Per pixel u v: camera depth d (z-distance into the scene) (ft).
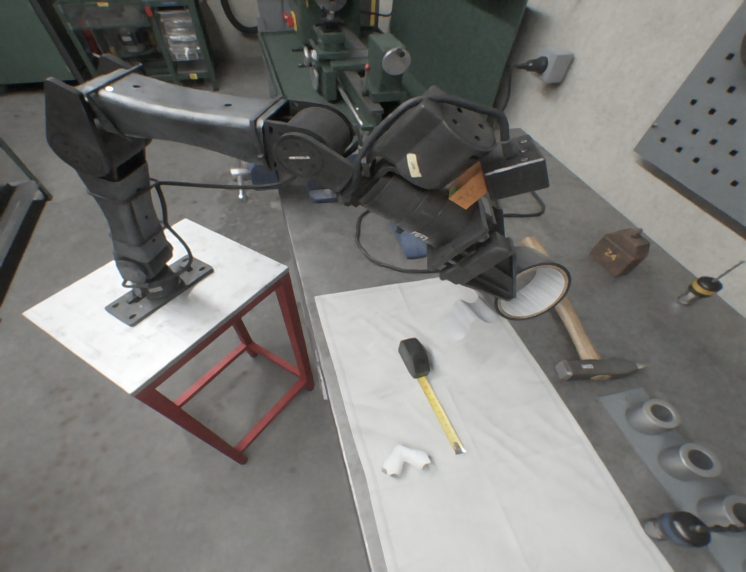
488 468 1.550
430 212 1.173
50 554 3.523
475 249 1.219
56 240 6.378
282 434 4.286
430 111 0.912
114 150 1.350
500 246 1.130
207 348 5.020
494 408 1.722
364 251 2.371
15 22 8.751
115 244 1.870
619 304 2.140
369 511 1.446
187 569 3.465
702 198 2.206
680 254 2.399
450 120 0.940
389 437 1.630
